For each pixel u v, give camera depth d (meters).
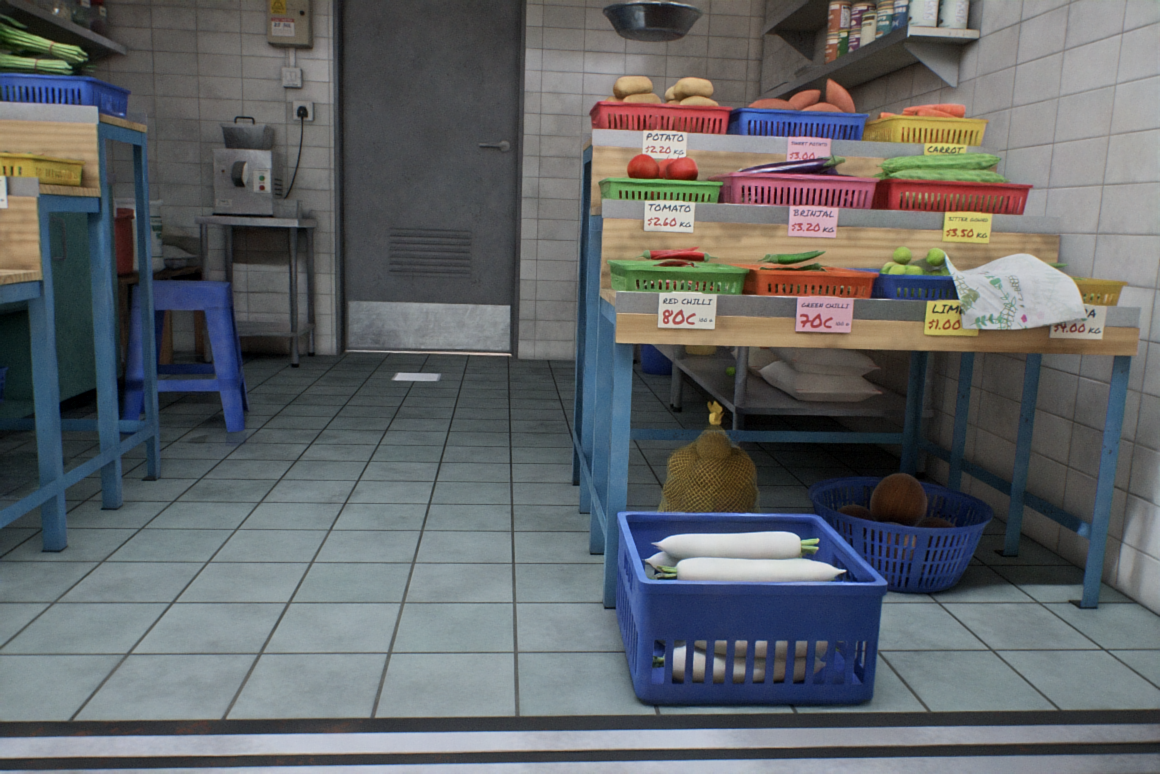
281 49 4.379
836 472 2.714
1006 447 2.289
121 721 1.261
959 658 1.543
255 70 4.385
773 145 2.124
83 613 1.594
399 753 1.209
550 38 4.471
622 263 1.838
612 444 1.638
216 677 1.391
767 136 2.149
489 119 4.615
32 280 1.735
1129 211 1.856
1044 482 2.127
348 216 4.638
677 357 3.480
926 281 1.657
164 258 4.182
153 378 2.351
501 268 4.744
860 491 2.078
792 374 2.766
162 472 2.464
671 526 1.639
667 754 1.229
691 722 1.311
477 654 1.495
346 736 1.238
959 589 1.845
